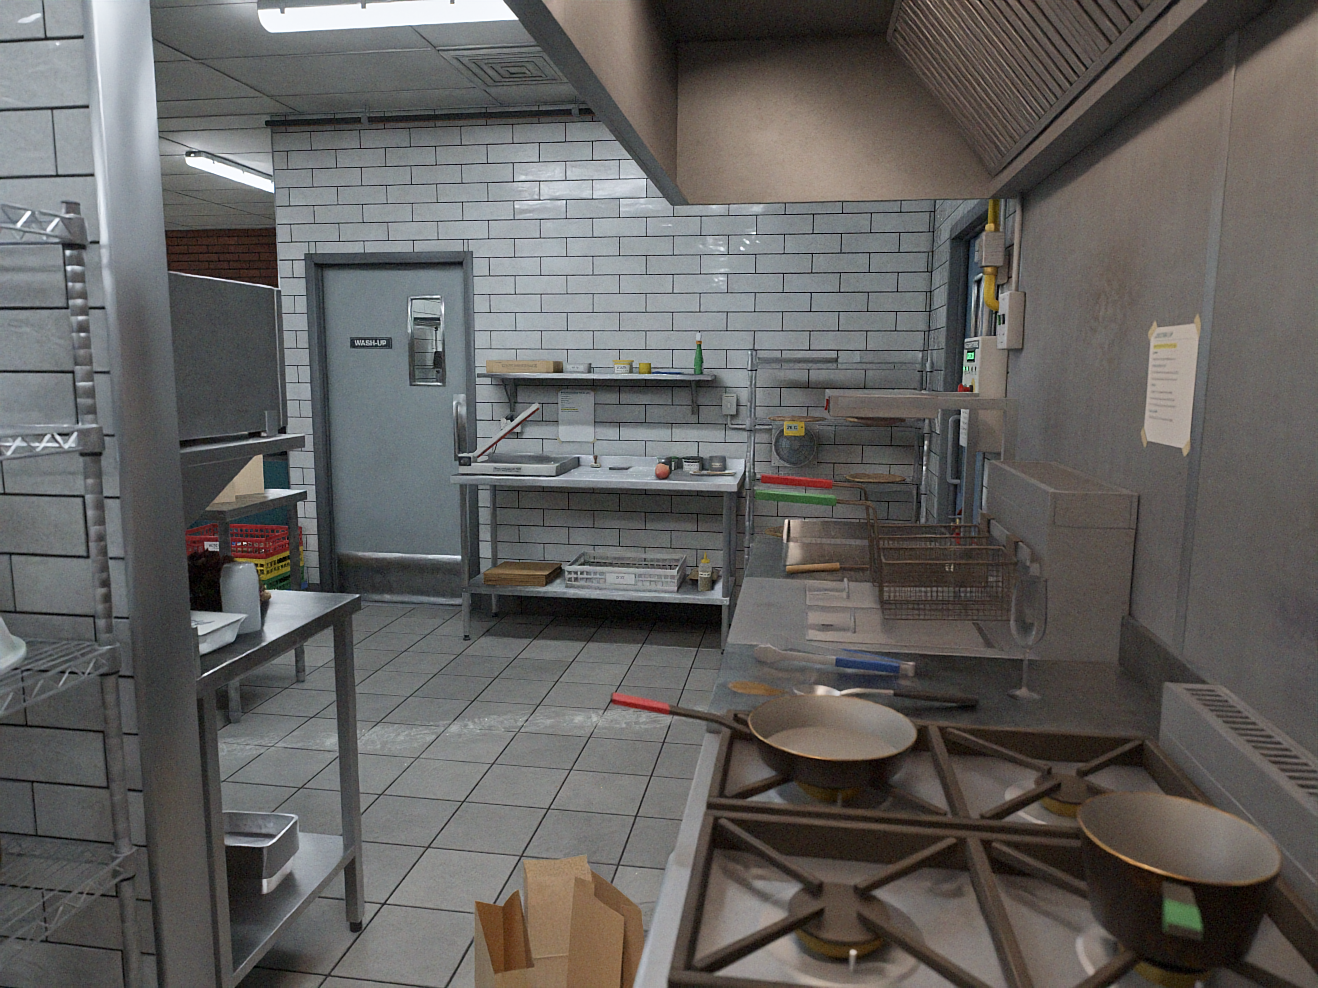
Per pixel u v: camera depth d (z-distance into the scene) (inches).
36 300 57.94
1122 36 62.24
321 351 213.82
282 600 87.79
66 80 55.58
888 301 190.85
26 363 58.69
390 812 118.53
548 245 200.48
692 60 113.83
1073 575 70.43
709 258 195.41
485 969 69.46
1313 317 46.08
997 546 79.92
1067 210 90.24
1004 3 74.11
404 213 204.60
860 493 197.33
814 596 90.09
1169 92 65.41
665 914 40.11
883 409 94.60
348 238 207.46
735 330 196.74
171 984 63.79
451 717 150.46
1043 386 97.38
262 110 203.43
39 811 63.34
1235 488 53.83
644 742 140.96
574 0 64.14
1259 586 50.71
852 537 116.82
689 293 197.20
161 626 61.77
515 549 211.46
